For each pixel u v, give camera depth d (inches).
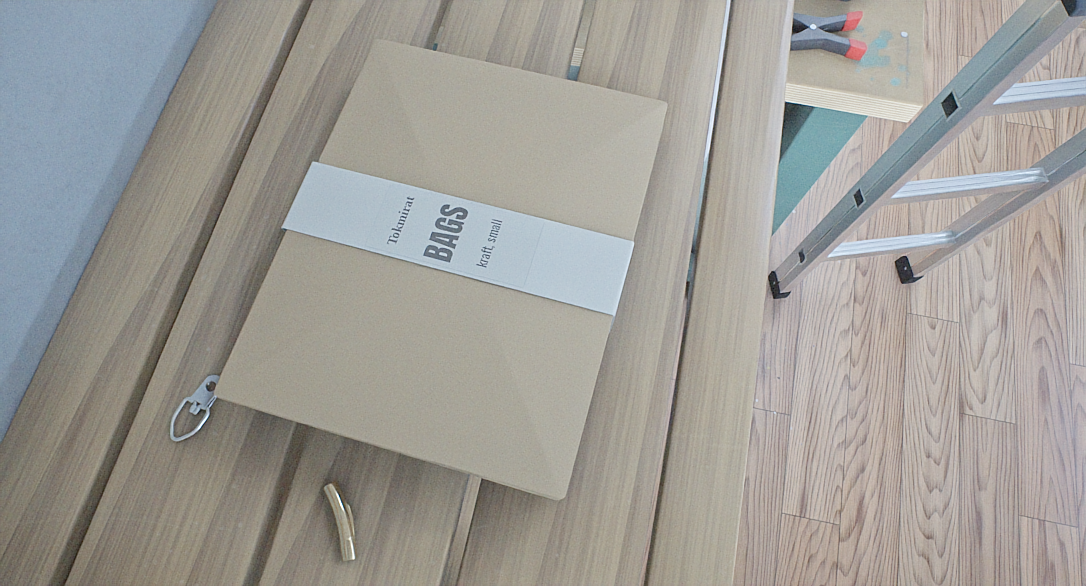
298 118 16.41
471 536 12.95
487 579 12.67
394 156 14.37
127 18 15.94
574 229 13.65
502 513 13.09
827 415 58.52
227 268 15.02
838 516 55.54
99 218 16.33
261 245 15.21
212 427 13.76
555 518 13.04
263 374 12.72
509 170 14.20
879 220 65.10
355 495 13.25
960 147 67.88
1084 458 56.83
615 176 14.11
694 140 16.01
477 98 14.86
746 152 15.87
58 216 15.09
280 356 12.84
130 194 15.74
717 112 16.37
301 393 12.58
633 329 14.38
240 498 13.26
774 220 43.35
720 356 14.14
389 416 12.40
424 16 17.47
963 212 65.28
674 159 15.83
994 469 56.64
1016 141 68.04
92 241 16.26
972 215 51.98
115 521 13.13
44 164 14.44
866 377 59.65
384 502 13.20
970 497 55.87
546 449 12.15
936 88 70.47
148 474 13.45
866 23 29.84
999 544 54.53
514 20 17.37
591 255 13.44
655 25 17.25
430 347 12.86
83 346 14.42
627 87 16.58
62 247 15.38
